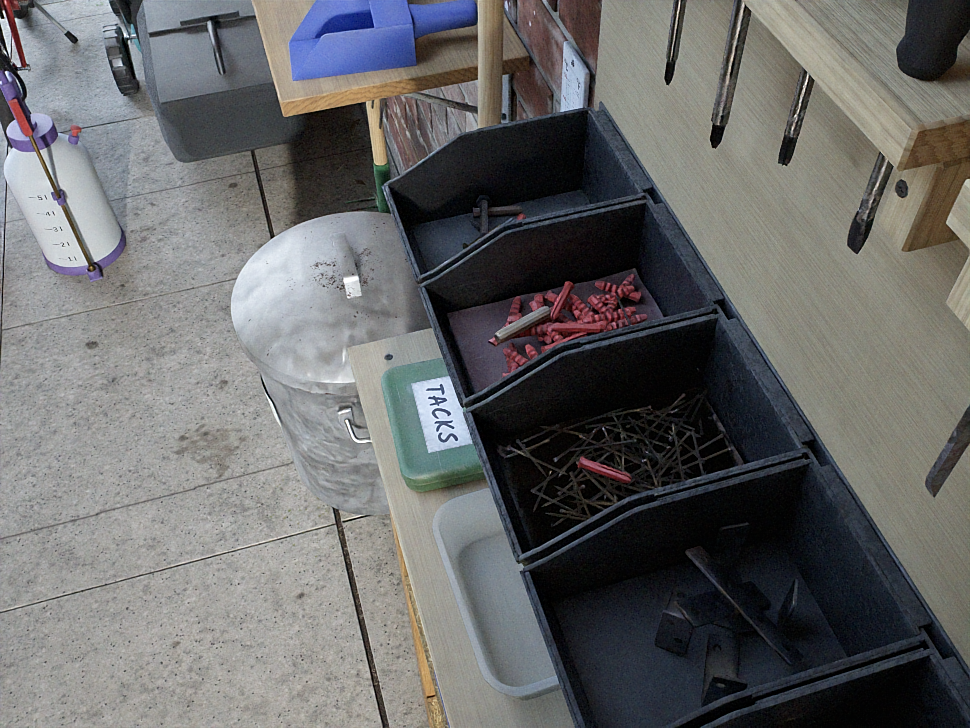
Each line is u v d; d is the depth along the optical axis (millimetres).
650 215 602
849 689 415
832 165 419
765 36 447
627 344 535
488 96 916
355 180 2355
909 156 299
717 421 567
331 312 1434
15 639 1607
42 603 1648
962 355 365
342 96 918
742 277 528
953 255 356
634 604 506
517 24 980
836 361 454
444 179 678
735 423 551
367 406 770
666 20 545
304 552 1700
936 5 285
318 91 913
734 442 559
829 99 409
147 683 1553
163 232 2251
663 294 612
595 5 753
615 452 543
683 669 483
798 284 471
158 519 1750
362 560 1686
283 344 1419
